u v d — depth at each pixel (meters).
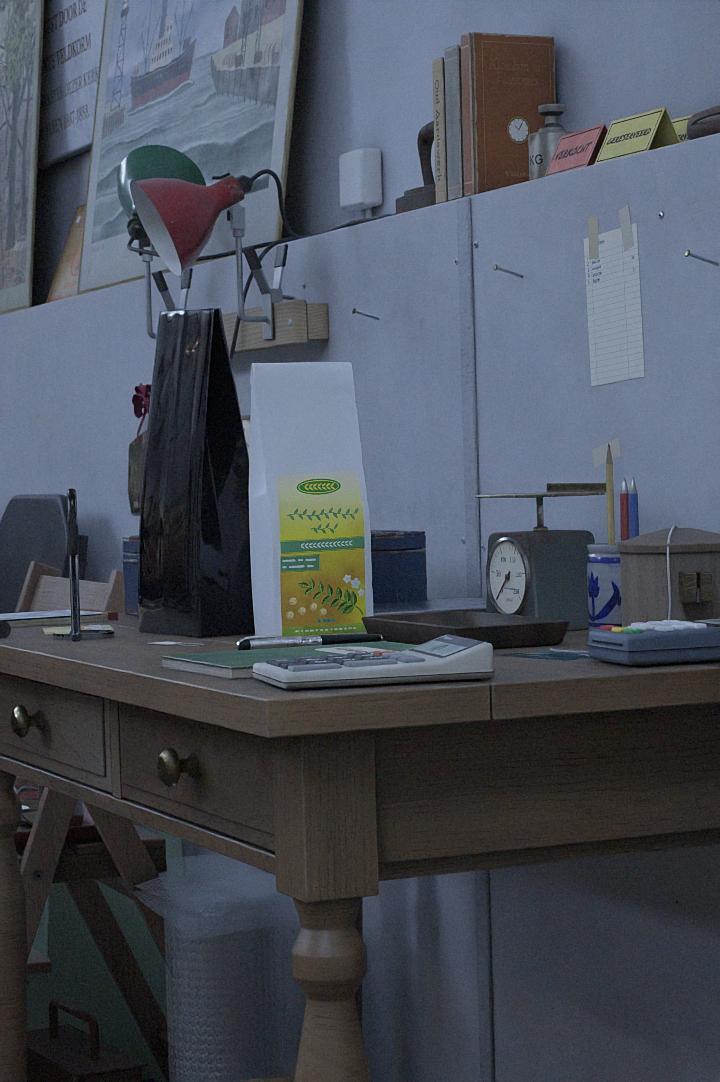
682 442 2.269
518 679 1.799
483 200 2.623
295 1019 3.216
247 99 3.380
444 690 1.758
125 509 3.783
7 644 2.328
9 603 4.009
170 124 3.678
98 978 3.407
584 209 2.421
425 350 2.770
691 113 2.454
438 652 1.819
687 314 2.252
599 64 2.619
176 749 2.056
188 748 2.028
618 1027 2.423
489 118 2.658
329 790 1.771
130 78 3.884
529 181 2.526
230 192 3.032
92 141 4.041
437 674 1.781
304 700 1.712
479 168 2.654
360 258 2.926
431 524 2.774
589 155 2.428
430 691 1.754
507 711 1.780
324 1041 1.785
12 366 4.336
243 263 3.281
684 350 2.260
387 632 2.202
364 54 3.179
